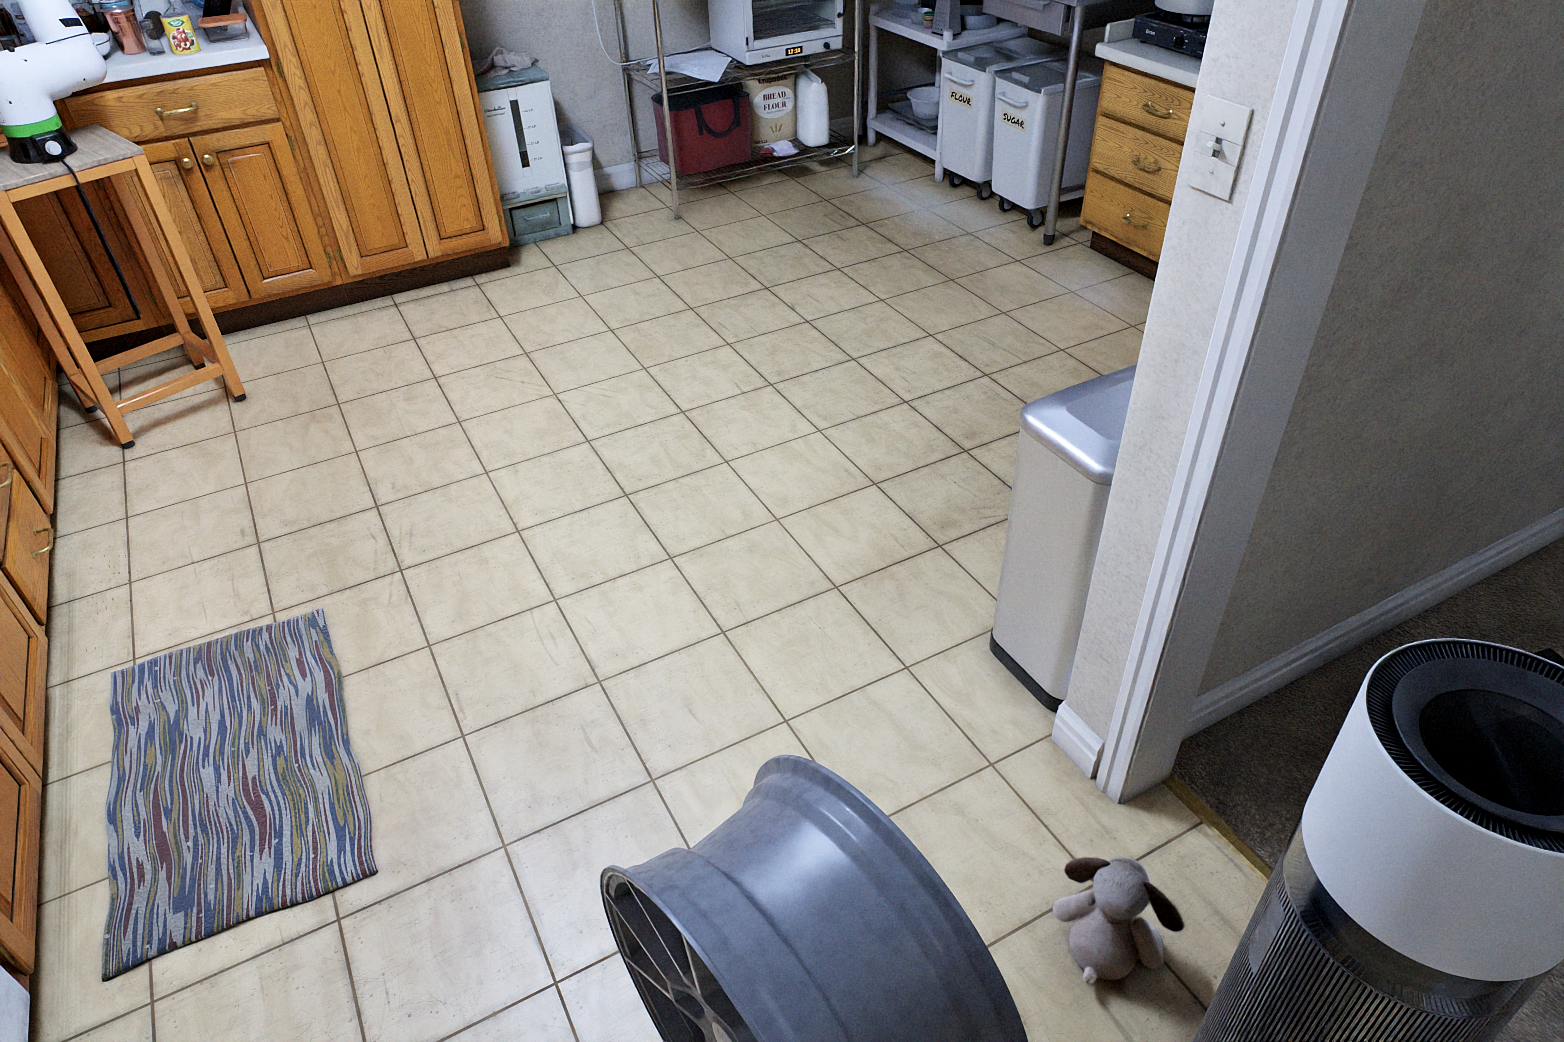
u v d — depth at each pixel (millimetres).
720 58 4113
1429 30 1271
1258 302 1305
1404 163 1397
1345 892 954
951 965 1213
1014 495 2009
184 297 3392
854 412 3075
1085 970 1673
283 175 3330
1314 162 1193
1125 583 1741
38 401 2815
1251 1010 1155
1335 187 1238
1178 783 1995
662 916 1314
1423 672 945
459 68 3406
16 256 2897
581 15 4096
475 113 3512
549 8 4025
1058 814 1953
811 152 4855
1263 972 1115
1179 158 3299
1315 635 2153
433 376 3322
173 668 2315
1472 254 1614
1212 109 1277
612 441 2995
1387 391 1724
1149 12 3590
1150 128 3369
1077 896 1673
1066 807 1964
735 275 3838
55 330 3043
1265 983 1116
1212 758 2043
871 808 1293
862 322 3517
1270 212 1245
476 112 3526
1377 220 1439
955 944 1223
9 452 2449
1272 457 1520
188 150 3164
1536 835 820
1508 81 1409
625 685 2245
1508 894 831
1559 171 1604
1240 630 1961
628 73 4206
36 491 2523
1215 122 1279
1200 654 1770
